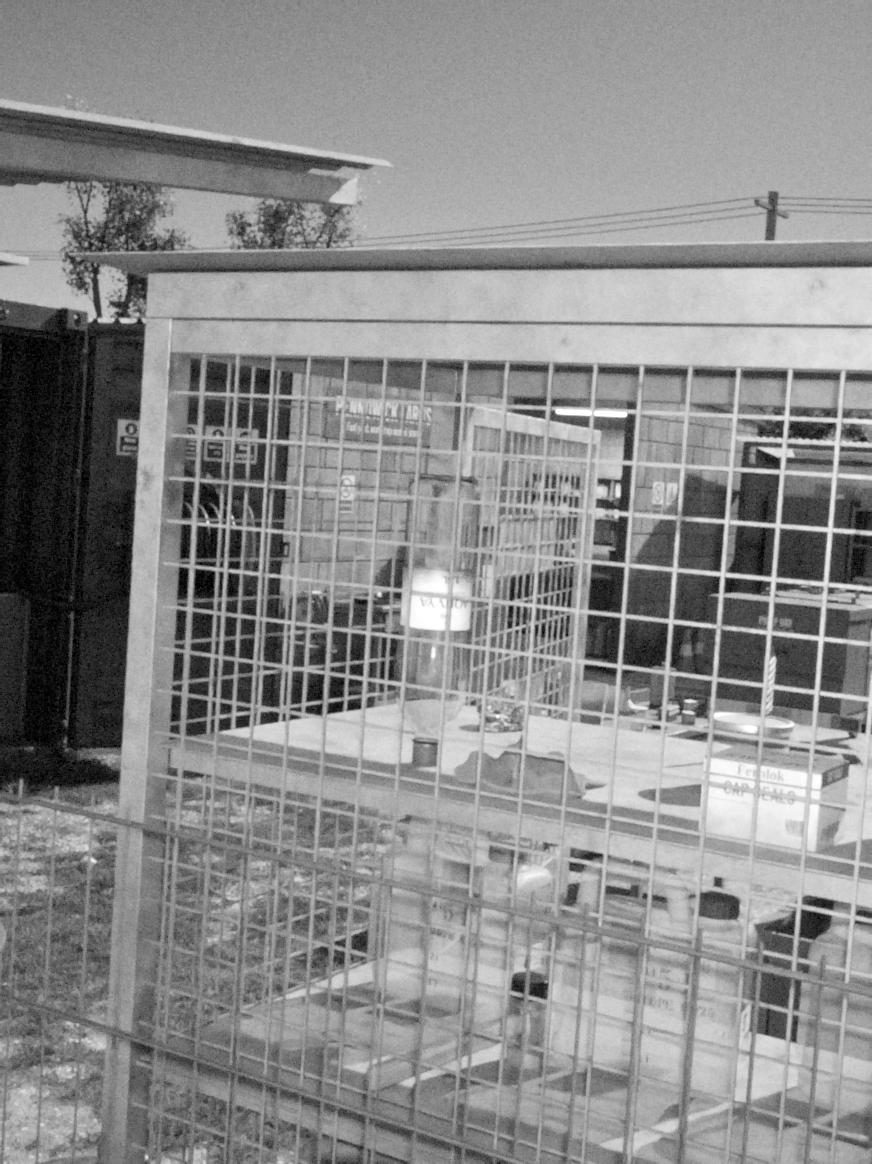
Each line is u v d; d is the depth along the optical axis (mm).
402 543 1743
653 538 16118
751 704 10559
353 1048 2042
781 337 1507
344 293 1762
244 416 9424
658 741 2213
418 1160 1784
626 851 1644
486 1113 1863
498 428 2682
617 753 2093
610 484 19068
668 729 6895
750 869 1540
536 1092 1937
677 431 16373
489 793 1693
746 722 1883
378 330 1742
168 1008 1928
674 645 16800
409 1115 1843
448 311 1693
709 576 17443
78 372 9094
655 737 2246
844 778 1650
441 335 1701
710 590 17486
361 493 1770
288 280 1801
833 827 1630
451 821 1753
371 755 1959
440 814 1760
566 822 1655
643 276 1577
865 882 1516
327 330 1777
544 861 3294
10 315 8656
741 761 1616
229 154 2996
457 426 2450
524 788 1775
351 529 12045
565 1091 1946
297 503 11455
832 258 1463
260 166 3205
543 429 2965
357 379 2224
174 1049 1584
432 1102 1885
